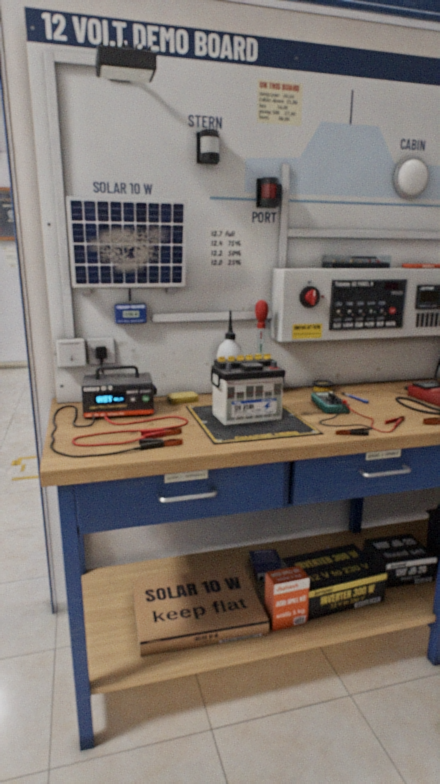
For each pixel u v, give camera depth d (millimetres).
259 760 1383
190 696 1585
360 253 1814
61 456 1222
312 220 1736
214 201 1632
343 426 1449
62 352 1586
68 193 1513
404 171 1748
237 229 1675
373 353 1933
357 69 1648
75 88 1449
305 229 1721
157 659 1488
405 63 1685
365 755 1398
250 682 1637
